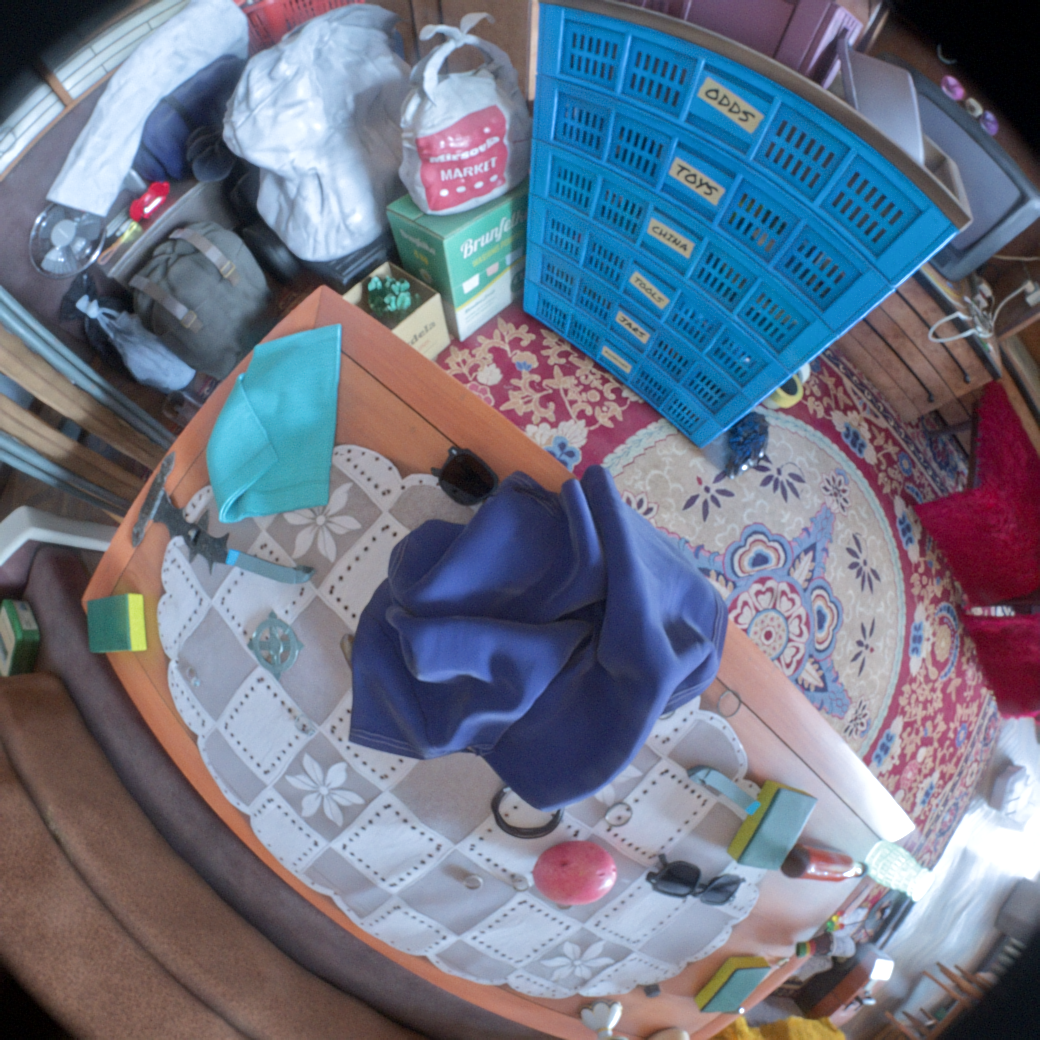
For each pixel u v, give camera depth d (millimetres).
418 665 296
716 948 304
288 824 332
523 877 328
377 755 346
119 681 509
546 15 223
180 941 260
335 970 407
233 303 756
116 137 324
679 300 597
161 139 419
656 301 632
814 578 874
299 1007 291
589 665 337
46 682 408
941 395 746
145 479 914
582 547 312
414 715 332
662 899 321
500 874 330
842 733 813
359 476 385
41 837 200
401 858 331
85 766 367
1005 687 672
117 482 637
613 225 547
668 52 215
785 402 865
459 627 301
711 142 302
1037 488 507
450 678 316
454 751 339
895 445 932
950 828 721
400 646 354
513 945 314
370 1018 343
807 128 204
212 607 369
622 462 913
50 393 396
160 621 361
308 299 421
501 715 306
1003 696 675
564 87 335
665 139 341
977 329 504
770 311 513
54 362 364
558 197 561
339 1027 293
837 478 913
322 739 349
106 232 578
